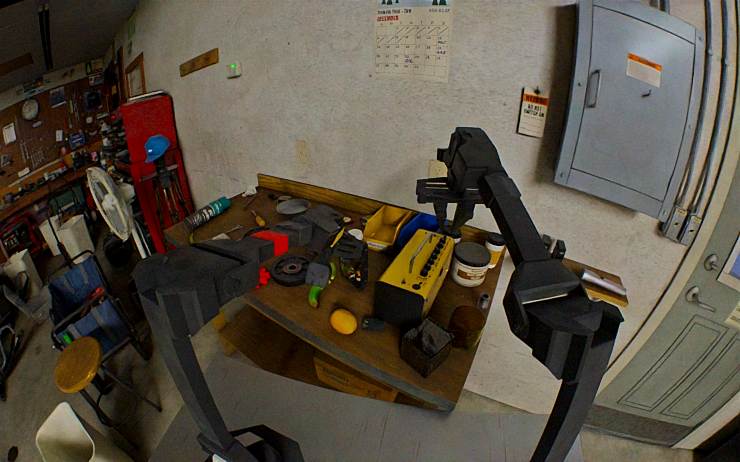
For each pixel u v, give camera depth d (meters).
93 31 1.471
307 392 0.544
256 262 0.258
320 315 0.671
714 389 0.488
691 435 0.582
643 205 0.492
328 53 0.904
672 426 0.679
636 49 0.337
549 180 0.731
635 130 0.434
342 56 0.885
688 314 0.556
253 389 0.535
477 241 0.940
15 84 1.187
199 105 1.482
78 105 2.467
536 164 0.733
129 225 1.071
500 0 0.541
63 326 0.961
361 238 0.808
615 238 0.671
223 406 0.486
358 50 0.844
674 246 0.541
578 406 0.182
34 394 0.768
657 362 0.686
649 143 0.422
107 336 1.092
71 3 0.735
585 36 0.401
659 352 0.673
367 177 1.089
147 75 1.760
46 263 2.043
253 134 1.325
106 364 1.229
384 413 0.508
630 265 0.666
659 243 0.576
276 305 0.693
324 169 1.185
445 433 0.464
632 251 0.647
